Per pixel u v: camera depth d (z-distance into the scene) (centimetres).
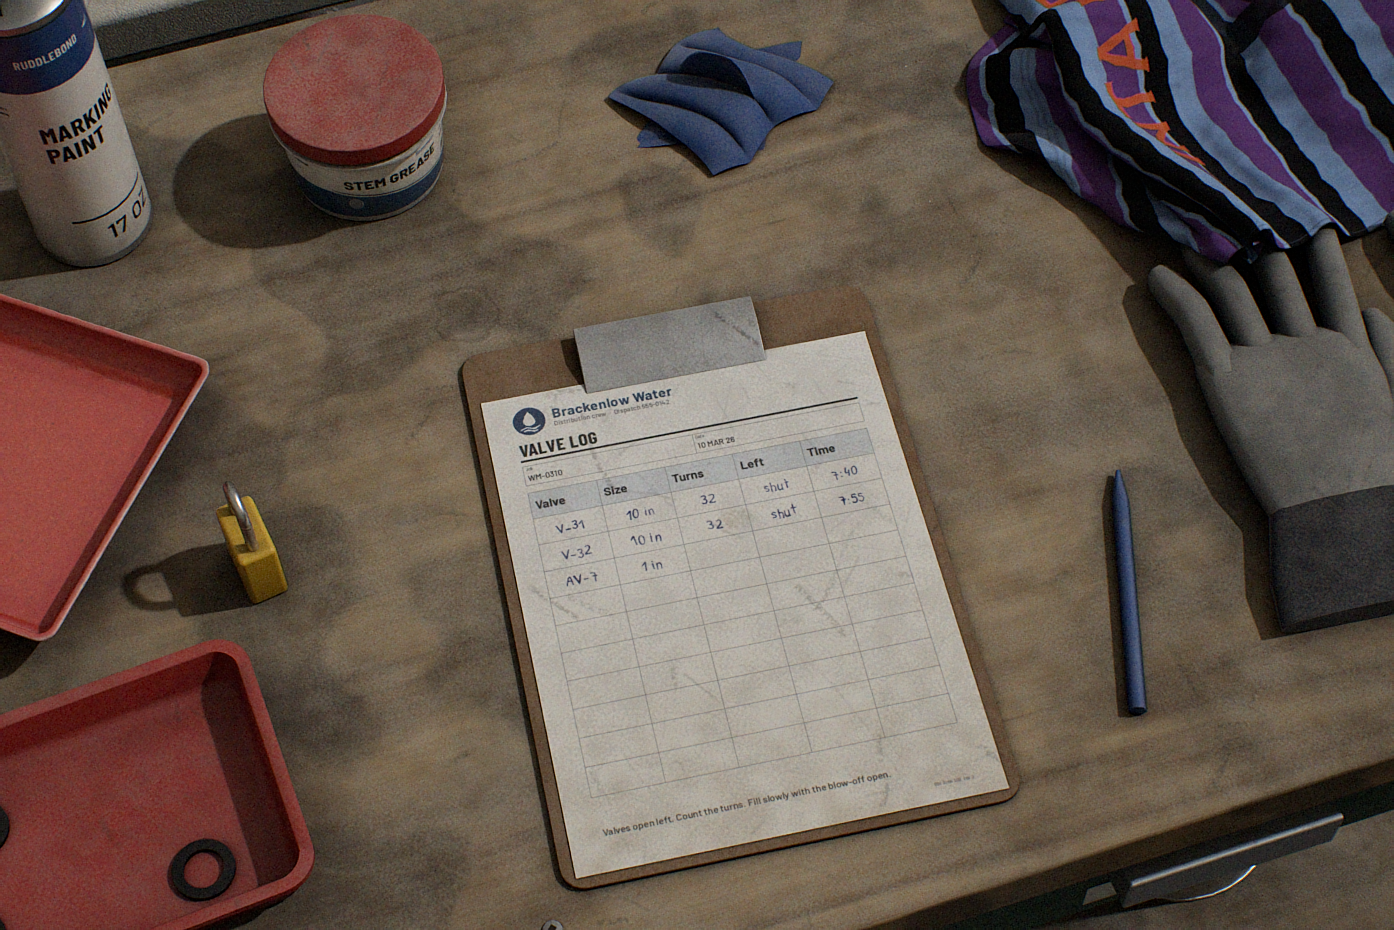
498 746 113.2
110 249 128.9
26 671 116.1
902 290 127.5
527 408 123.4
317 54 128.6
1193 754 112.1
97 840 110.6
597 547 118.6
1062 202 130.5
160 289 128.8
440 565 118.8
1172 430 122.1
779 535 118.8
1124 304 126.6
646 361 124.4
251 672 112.3
